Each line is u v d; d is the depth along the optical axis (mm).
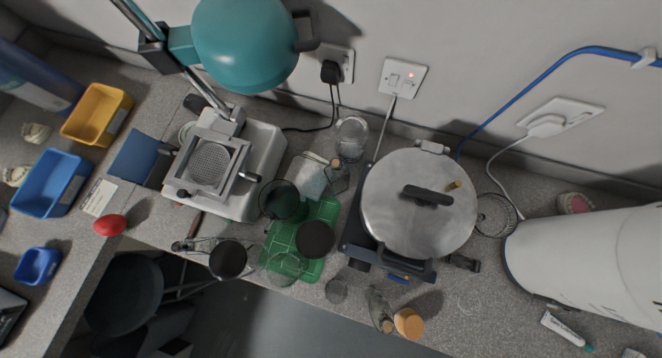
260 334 1306
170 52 298
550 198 542
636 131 367
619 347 463
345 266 522
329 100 558
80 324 1068
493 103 405
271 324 1316
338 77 442
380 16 319
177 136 622
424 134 550
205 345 1303
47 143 632
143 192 586
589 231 339
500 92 378
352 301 504
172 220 565
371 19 327
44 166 585
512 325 480
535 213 535
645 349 461
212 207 467
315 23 301
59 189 593
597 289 320
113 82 675
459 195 359
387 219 355
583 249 336
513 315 485
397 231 351
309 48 298
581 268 336
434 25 308
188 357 1287
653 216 275
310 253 411
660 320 263
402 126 546
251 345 1294
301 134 609
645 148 394
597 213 361
